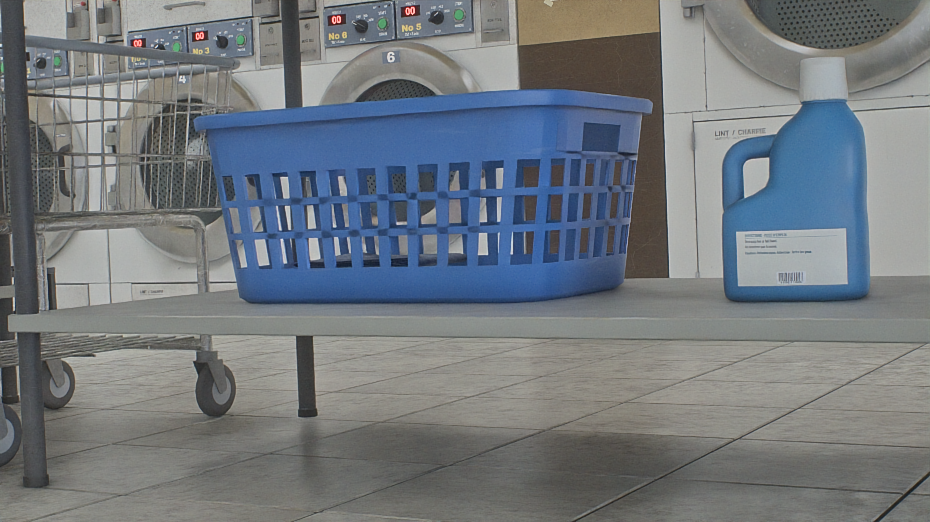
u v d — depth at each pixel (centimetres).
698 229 384.4
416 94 494.2
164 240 471.0
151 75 274.7
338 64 439.0
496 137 180.0
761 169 375.1
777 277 166.8
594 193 192.8
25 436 201.1
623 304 173.8
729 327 149.4
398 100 184.5
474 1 414.8
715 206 381.8
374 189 480.3
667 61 386.8
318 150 193.2
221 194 204.1
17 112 199.5
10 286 295.5
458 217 416.1
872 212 361.6
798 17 444.5
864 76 357.1
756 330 148.0
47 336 279.2
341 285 195.0
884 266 360.8
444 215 185.3
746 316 149.8
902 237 358.3
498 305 180.7
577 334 158.0
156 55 241.5
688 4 379.3
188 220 257.4
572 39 400.6
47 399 281.4
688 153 385.2
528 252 410.7
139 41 475.7
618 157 198.8
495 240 221.5
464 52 417.2
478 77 415.4
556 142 181.6
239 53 455.8
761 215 167.2
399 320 169.3
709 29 380.5
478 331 164.1
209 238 461.6
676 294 187.9
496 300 184.4
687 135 385.0
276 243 199.2
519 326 161.5
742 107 377.2
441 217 185.6
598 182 193.6
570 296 191.8
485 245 417.0
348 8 434.7
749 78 375.9
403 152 186.8
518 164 220.3
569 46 401.2
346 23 435.3
